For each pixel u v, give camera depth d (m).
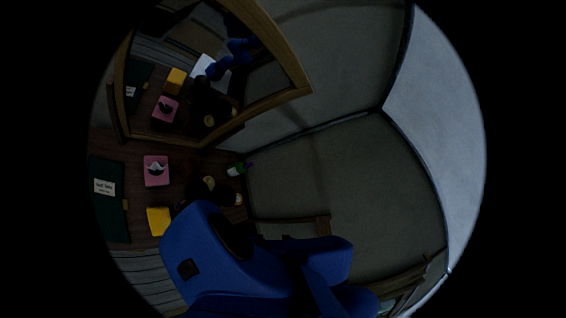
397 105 0.427
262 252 0.051
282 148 0.929
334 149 0.758
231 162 0.731
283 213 0.877
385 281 0.279
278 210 0.900
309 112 0.618
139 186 0.192
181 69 0.109
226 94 0.223
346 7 0.082
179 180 0.389
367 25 0.119
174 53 0.071
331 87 0.425
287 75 0.204
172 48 0.060
